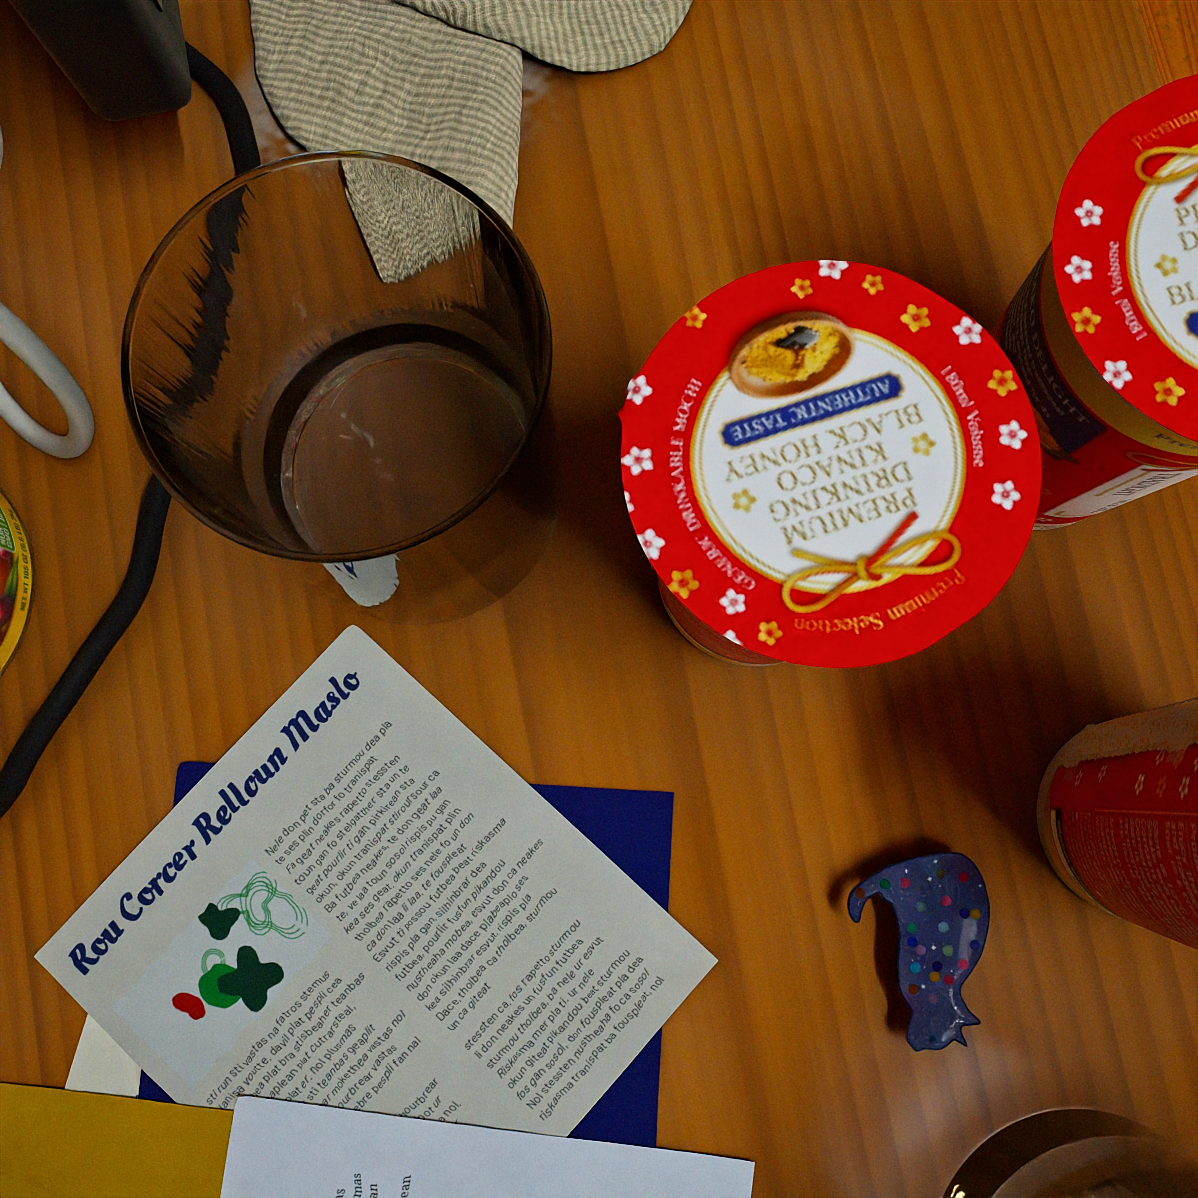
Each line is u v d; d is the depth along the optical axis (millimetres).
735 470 198
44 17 237
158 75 262
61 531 309
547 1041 287
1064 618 305
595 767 299
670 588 195
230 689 303
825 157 325
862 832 296
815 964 292
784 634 194
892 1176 284
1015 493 197
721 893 294
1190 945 238
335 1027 288
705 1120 286
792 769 299
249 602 306
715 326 202
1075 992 290
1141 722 239
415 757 299
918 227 321
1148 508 309
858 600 195
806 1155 285
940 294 318
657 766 299
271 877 294
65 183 324
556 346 316
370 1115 284
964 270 319
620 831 296
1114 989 290
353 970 290
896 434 199
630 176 324
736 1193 283
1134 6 332
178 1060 287
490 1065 286
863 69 329
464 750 299
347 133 318
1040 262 232
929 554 196
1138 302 203
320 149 317
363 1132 283
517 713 301
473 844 295
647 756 300
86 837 297
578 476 311
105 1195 282
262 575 307
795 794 298
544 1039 287
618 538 308
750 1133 286
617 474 311
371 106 319
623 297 319
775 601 195
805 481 198
